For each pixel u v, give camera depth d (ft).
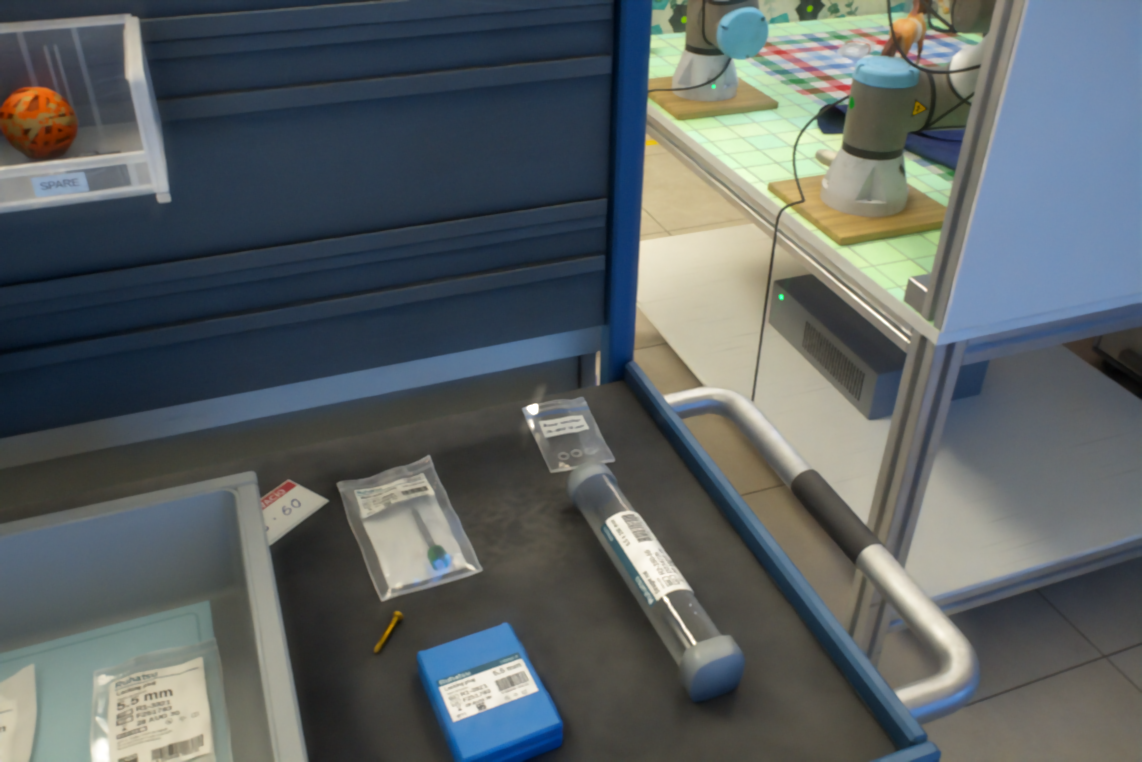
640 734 1.933
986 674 5.707
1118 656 5.826
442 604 2.205
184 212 2.281
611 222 2.685
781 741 1.924
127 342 2.368
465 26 2.264
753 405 2.841
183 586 2.168
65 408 2.432
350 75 2.250
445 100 2.360
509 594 2.232
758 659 2.088
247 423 2.850
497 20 2.283
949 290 3.933
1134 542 5.580
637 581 2.145
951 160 5.415
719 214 10.804
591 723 1.953
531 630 2.146
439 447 2.668
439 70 2.304
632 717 1.965
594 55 2.415
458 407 3.089
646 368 8.290
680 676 1.995
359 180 2.390
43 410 2.415
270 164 2.293
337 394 2.832
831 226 4.737
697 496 2.515
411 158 2.407
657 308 7.568
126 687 1.975
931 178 5.344
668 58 7.094
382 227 2.476
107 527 2.037
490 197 2.538
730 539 2.387
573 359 3.150
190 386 2.521
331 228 2.429
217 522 2.123
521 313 2.762
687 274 8.023
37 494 2.733
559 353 3.038
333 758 1.882
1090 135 3.716
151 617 2.146
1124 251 4.137
